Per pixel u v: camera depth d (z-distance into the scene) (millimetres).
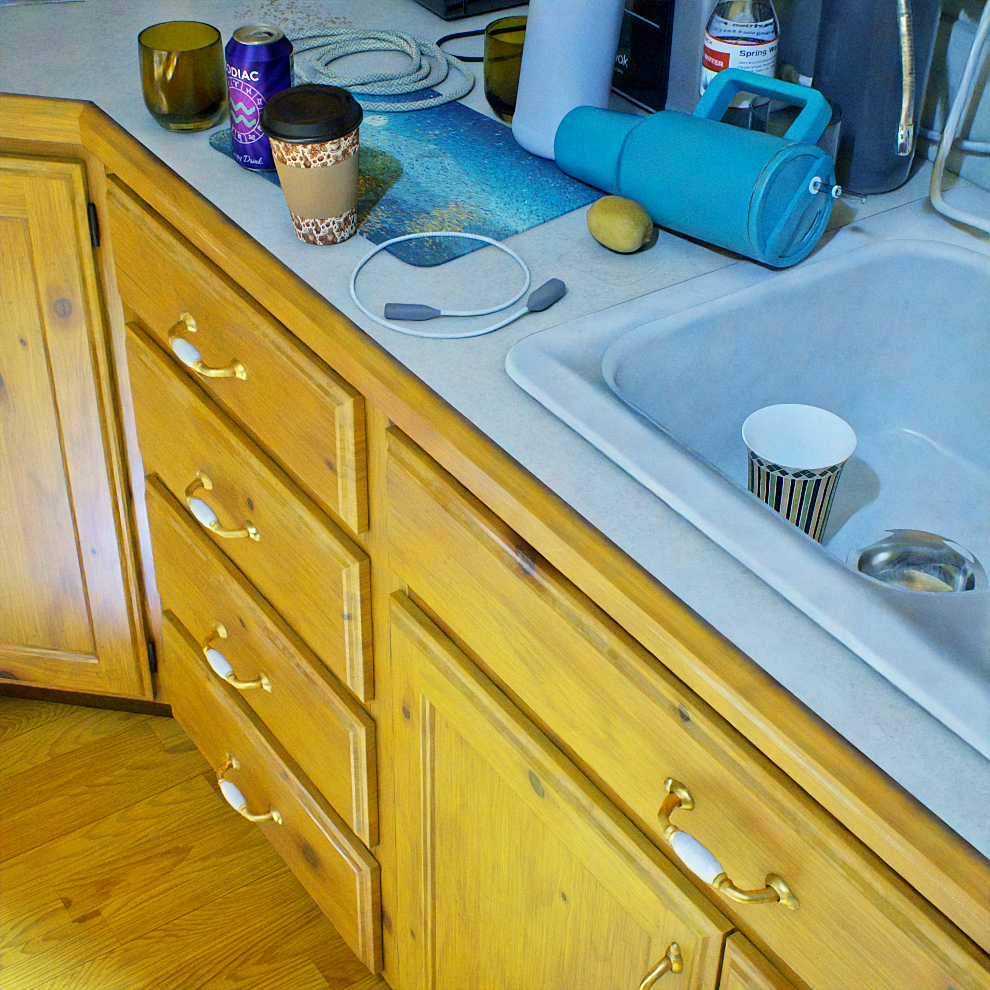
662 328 1345
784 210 1379
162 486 1911
